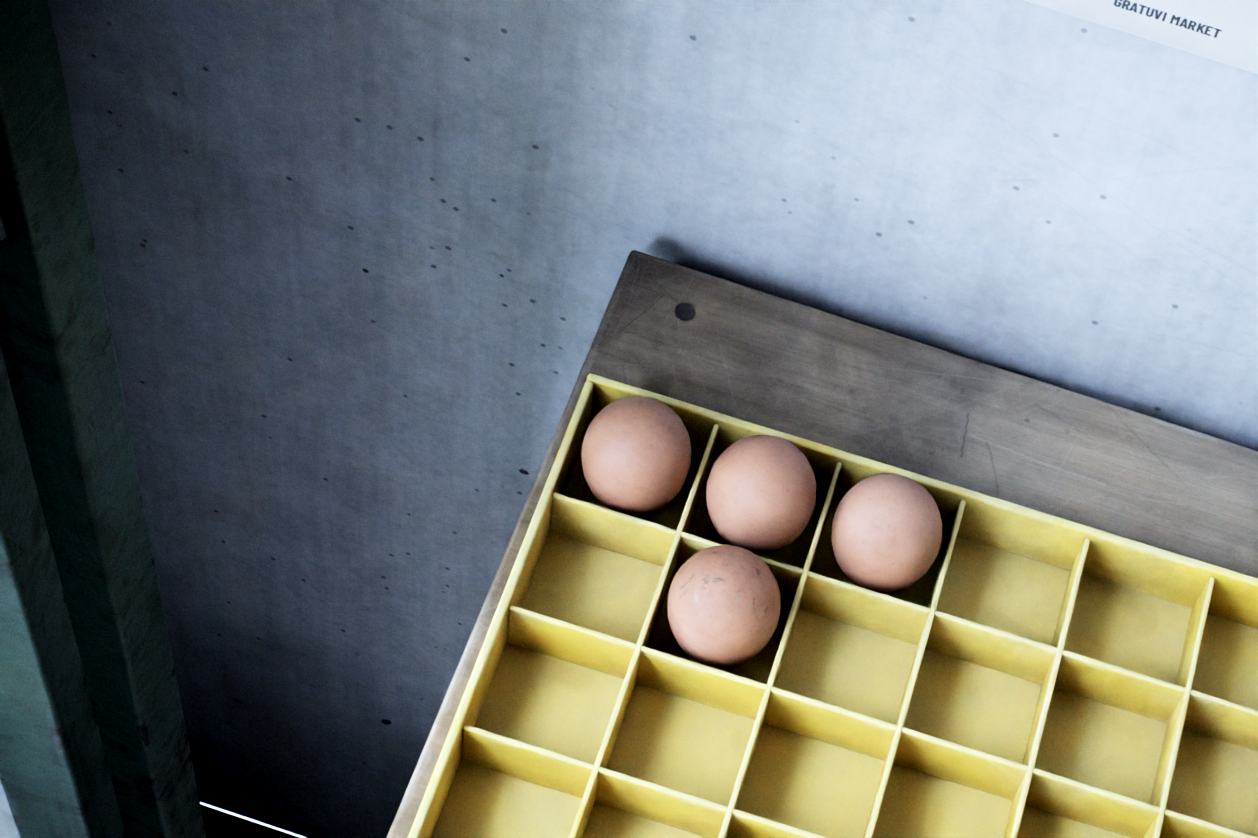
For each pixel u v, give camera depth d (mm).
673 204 1033
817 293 1054
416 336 1171
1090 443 1022
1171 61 884
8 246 787
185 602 1478
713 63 955
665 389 1010
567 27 963
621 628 949
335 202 1102
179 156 1108
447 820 901
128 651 1015
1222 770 950
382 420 1242
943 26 903
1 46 707
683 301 1033
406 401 1221
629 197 1038
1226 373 1018
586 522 953
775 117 970
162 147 1106
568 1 950
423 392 1209
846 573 950
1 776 997
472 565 1337
